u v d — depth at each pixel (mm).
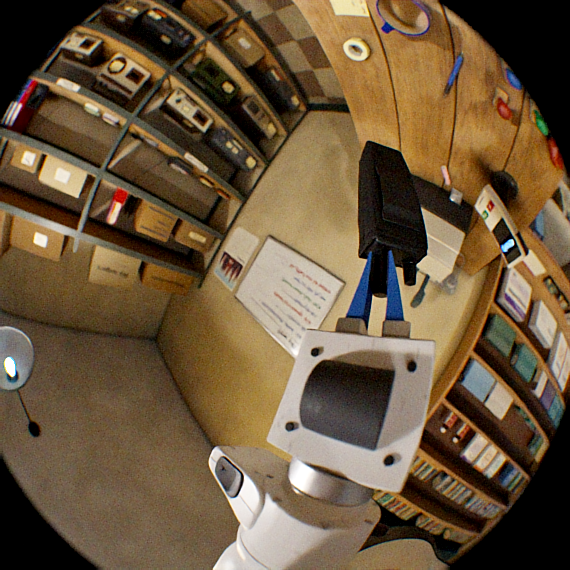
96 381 993
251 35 652
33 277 675
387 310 126
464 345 537
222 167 1573
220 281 1497
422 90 189
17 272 514
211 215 1735
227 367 1305
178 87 712
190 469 946
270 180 1426
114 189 1011
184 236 1347
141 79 551
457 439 426
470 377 461
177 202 1460
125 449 753
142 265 1328
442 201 403
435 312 704
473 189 294
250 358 1216
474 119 137
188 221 1252
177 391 1555
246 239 1427
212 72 799
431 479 454
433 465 429
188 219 1244
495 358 448
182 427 1246
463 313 615
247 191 1545
